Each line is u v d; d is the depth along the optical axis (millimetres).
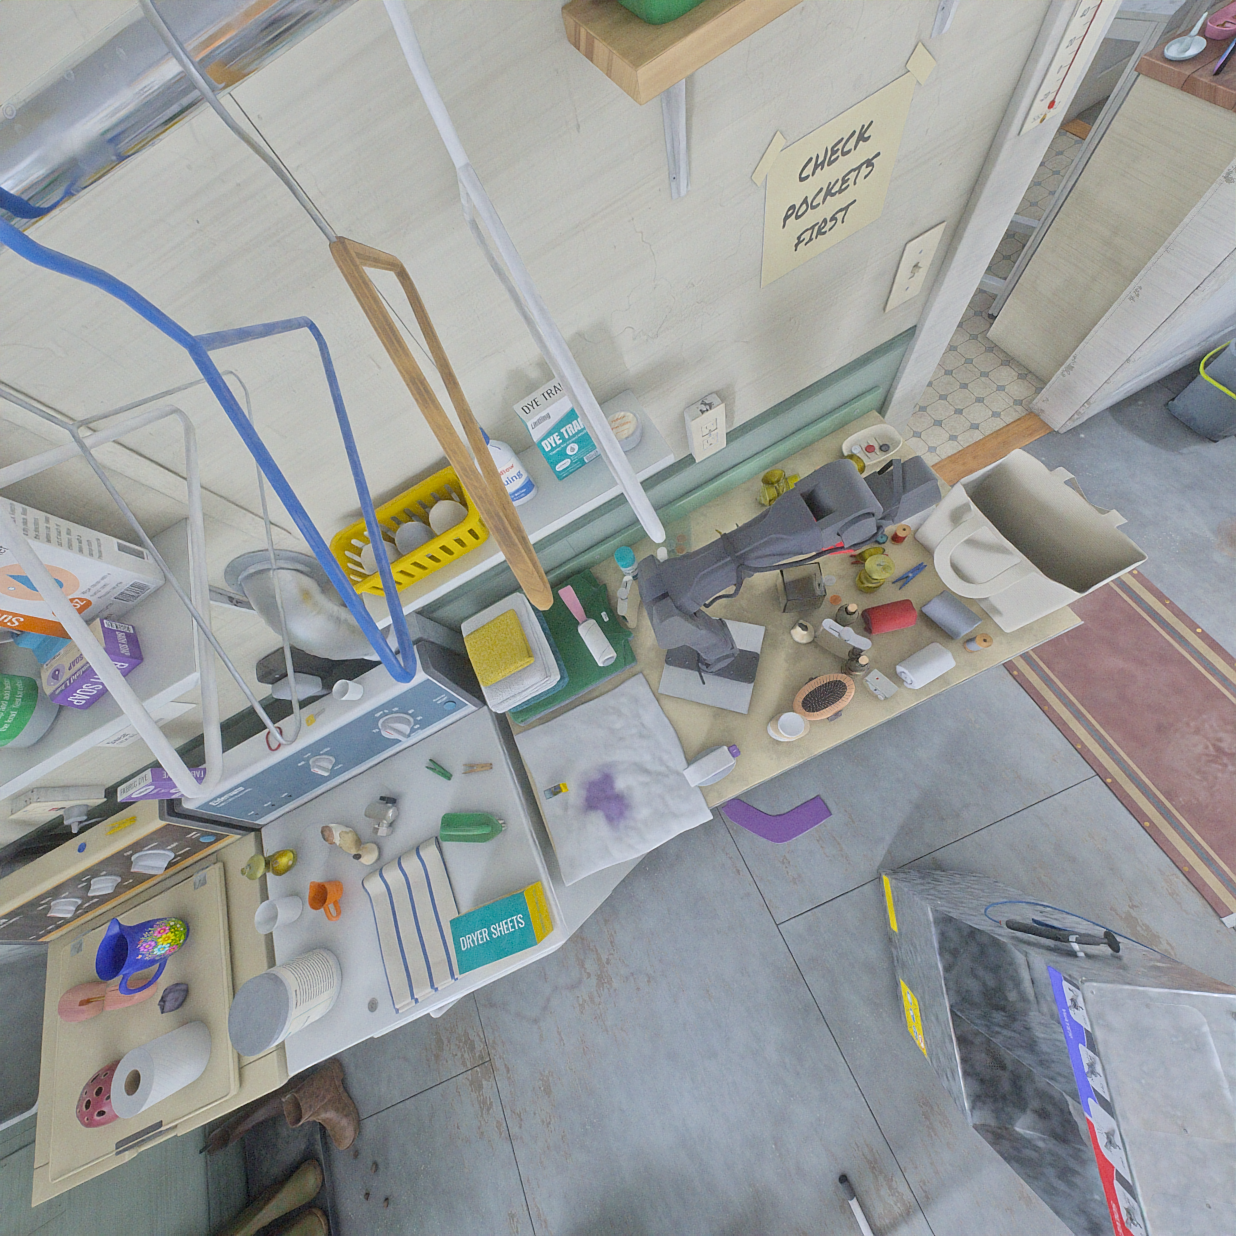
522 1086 1574
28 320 377
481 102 383
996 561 774
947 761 1551
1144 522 1620
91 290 378
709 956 1553
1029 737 1514
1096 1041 698
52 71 157
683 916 1608
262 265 410
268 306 436
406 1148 1606
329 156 372
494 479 299
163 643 514
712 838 1661
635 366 676
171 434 492
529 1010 1640
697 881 1630
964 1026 1040
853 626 904
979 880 1338
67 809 962
